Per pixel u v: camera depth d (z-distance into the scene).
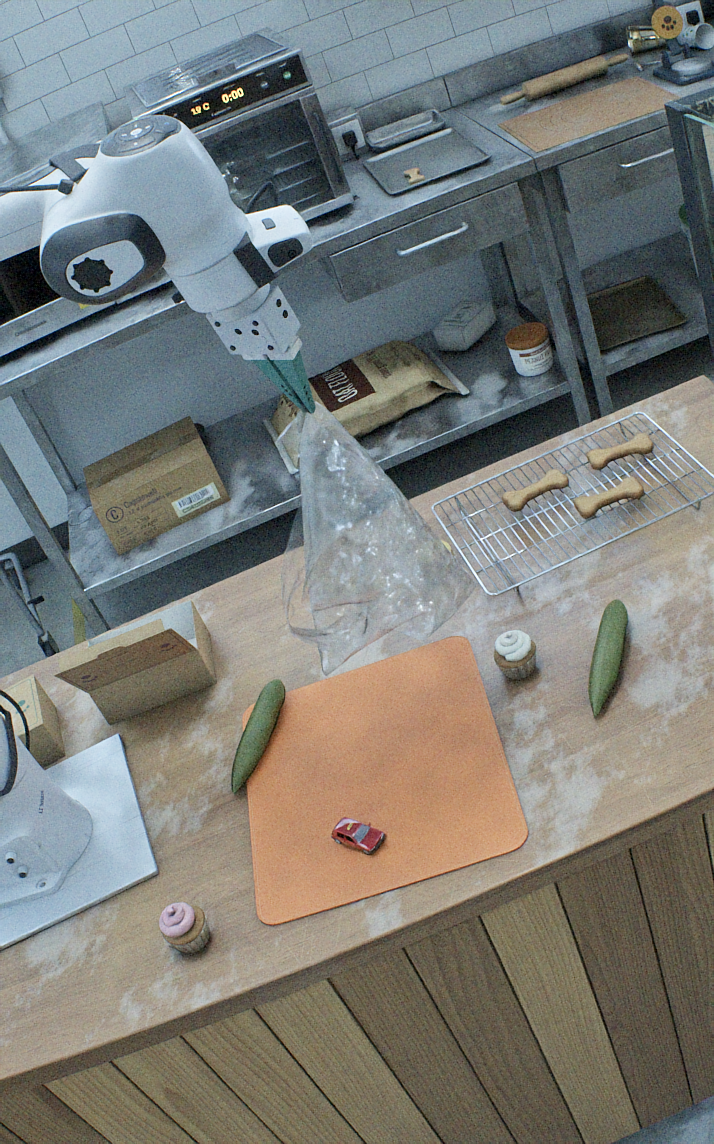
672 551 1.515
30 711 1.575
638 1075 1.590
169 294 2.824
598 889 1.294
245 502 3.248
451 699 1.434
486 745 1.357
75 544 3.380
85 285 0.963
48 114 3.041
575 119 2.909
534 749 1.332
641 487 1.573
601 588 1.504
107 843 1.418
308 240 1.009
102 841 1.423
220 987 1.208
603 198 2.883
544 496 1.695
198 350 3.576
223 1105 1.360
